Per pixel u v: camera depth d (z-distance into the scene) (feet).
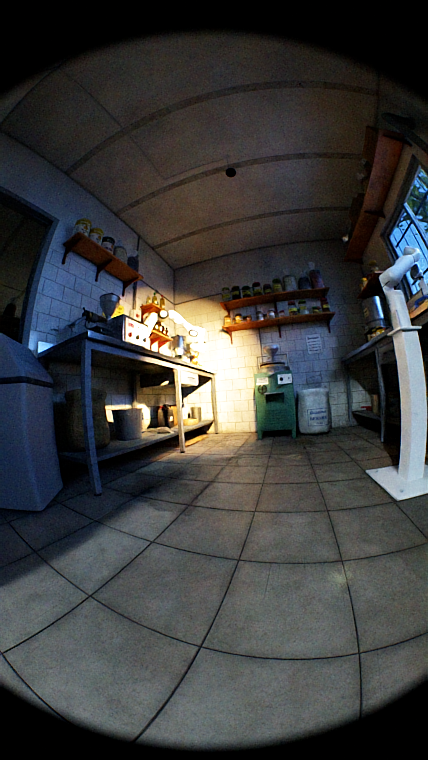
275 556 1.542
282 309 8.668
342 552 1.349
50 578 1.019
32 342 3.651
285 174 4.483
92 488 3.028
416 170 1.496
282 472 3.841
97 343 3.405
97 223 5.192
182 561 1.582
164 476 4.129
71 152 2.595
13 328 7.110
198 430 9.882
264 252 8.948
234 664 0.484
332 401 7.874
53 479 2.766
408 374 2.224
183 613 0.943
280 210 6.353
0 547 1.114
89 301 5.312
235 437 8.182
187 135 3.043
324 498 2.501
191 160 4.042
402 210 3.115
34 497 2.085
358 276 7.385
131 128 2.451
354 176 3.758
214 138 3.206
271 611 0.900
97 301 5.621
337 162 3.407
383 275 2.393
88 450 3.045
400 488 2.019
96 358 4.621
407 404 2.289
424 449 2.054
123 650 0.533
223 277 9.656
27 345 3.521
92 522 2.182
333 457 4.207
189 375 7.130
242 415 9.186
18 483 2.016
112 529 2.074
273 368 7.195
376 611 0.573
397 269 2.211
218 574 1.387
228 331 8.975
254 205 6.193
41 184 2.739
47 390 2.985
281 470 3.962
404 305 2.220
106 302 4.748
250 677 0.371
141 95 1.373
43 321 3.905
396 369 6.104
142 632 0.723
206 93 1.561
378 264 5.697
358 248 6.304
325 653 0.418
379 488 2.308
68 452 3.568
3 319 6.544
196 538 1.979
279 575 1.276
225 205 6.231
